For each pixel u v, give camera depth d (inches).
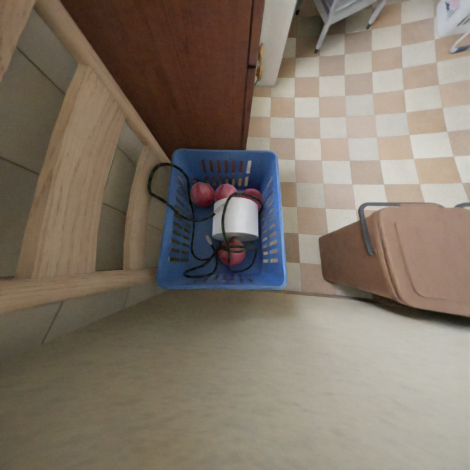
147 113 14.57
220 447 4.71
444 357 12.08
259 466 4.46
